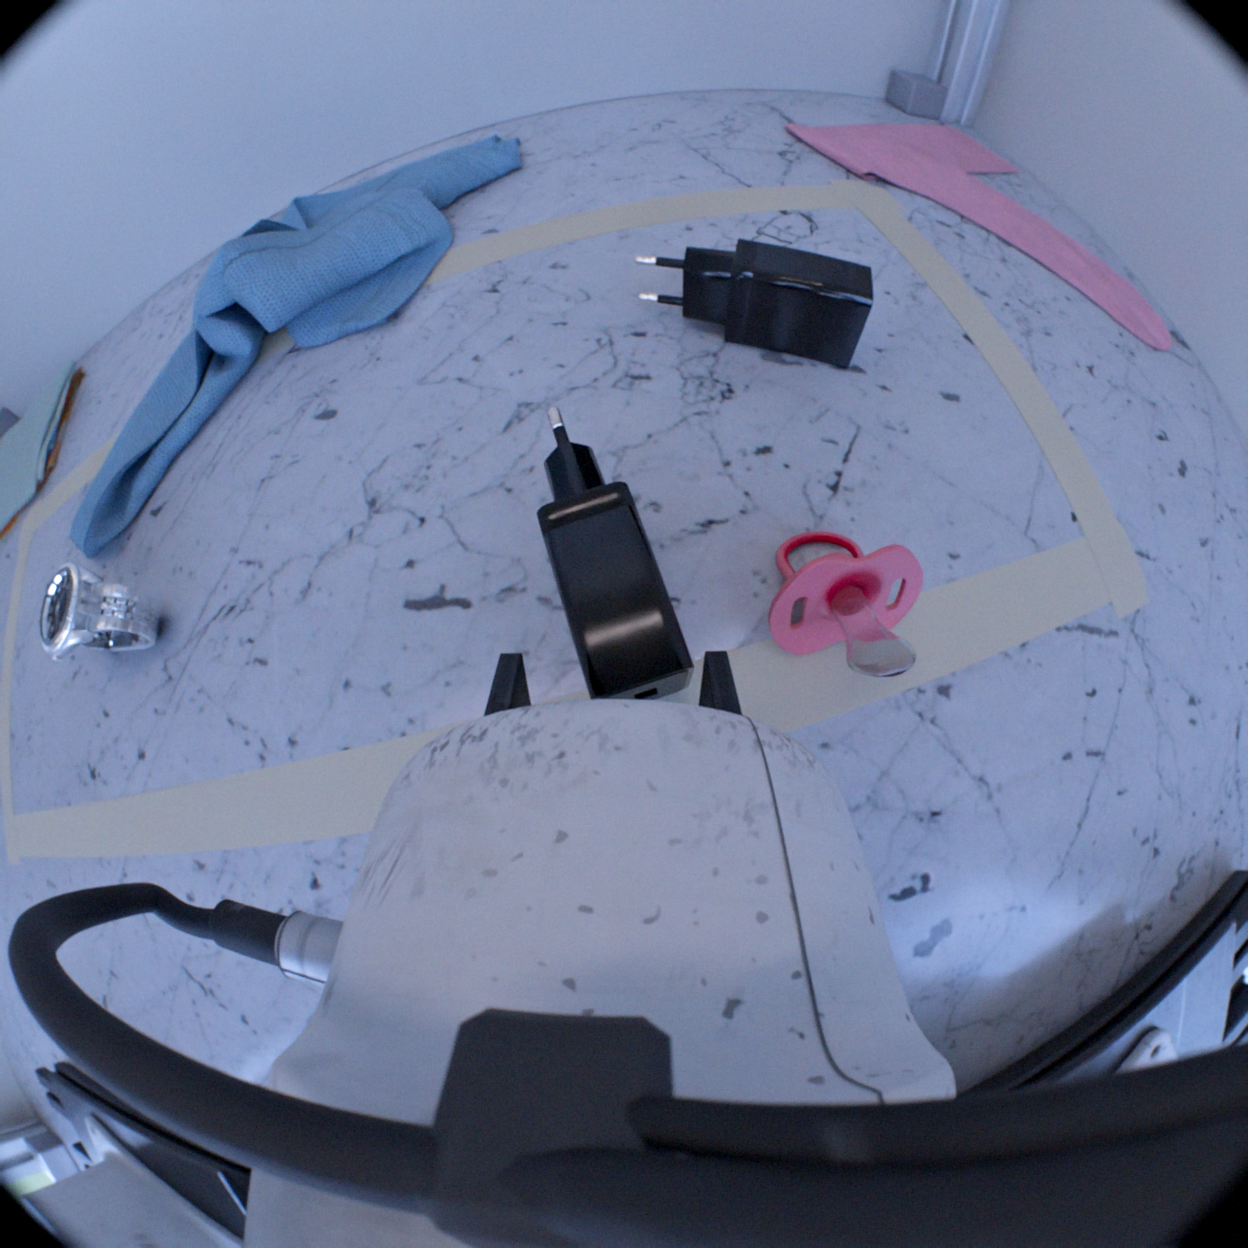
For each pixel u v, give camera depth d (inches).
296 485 7.01
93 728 6.30
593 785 2.14
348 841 5.53
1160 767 4.67
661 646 4.37
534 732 2.47
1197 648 5.00
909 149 8.61
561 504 4.80
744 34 8.16
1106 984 3.91
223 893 5.40
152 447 7.63
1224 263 4.16
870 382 6.62
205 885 5.44
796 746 2.72
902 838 5.02
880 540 5.97
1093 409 6.28
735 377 6.78
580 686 5.82
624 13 7.33
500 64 8.36
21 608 7.50
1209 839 4.13
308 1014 4.88
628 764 2.24
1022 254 7.47
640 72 9.41
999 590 5.65
